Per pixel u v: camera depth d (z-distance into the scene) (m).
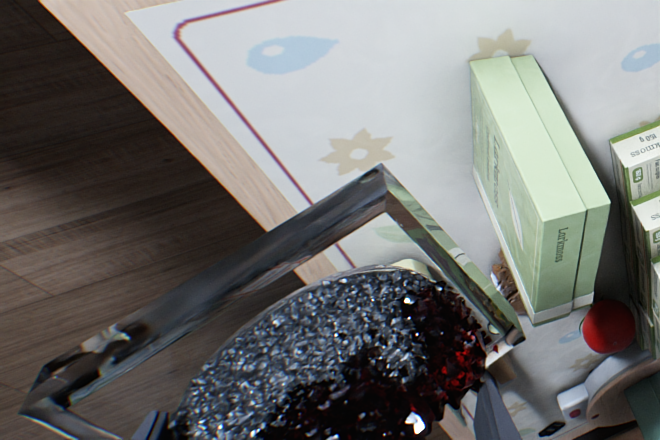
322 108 0.471
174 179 1.450
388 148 0.521
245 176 0.490
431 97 0.501
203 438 0.192
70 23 0.377
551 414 1.065
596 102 0.577
